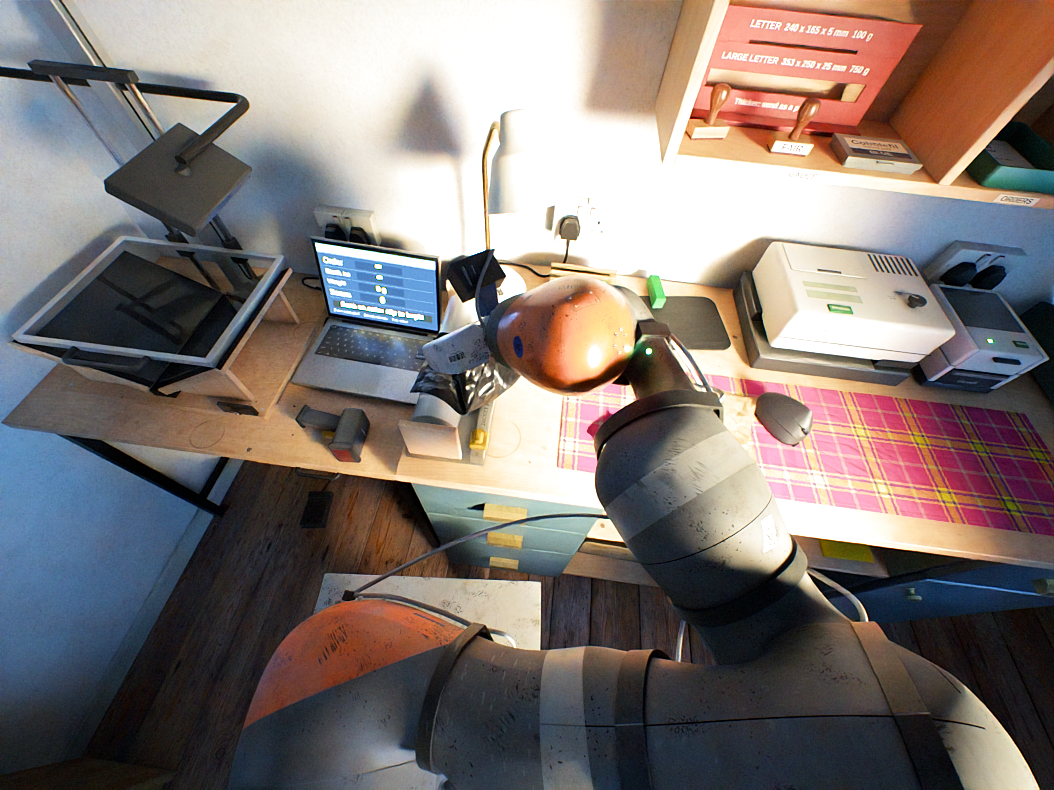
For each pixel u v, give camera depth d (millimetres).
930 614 1206
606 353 380
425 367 768
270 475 1661
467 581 787
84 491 1105
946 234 900
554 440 799
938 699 221
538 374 410
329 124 865
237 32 750
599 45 703
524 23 691
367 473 895
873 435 842
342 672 338
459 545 1206
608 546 1357
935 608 1138
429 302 1030
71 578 1101
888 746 209
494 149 867
